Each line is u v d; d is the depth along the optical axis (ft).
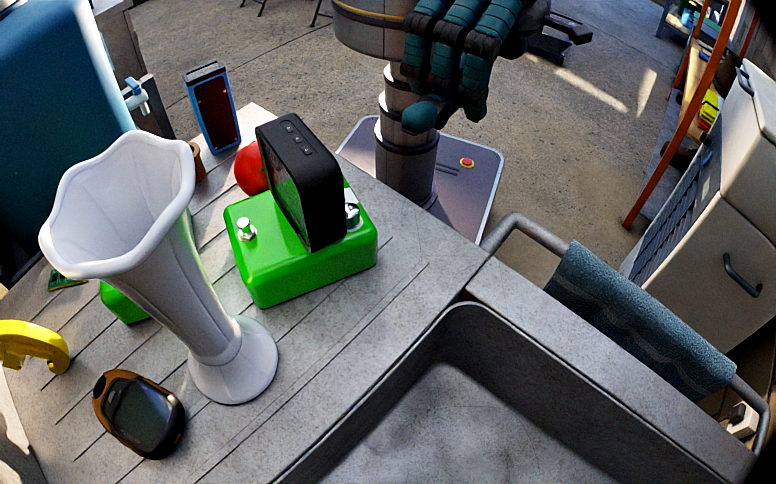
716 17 11.309
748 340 2.216
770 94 1.543
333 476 1.309
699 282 2.131
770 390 1.533
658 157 5.256
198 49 8.105
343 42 2.446
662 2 12.715
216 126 1.479
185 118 6.404
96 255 0.566
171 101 6.787
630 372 0.998
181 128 6.232
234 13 9.380
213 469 0.868
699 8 9.369
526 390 1.284
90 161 0.567
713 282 2.027
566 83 7.100
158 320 0.686
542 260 4.599
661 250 2.659
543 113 6.398
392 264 1.253
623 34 9.356
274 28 8.502
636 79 7.573
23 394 0.914
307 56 7.520
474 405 1.471
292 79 6.982
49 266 1.238
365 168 4.203
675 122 5.941
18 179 1.204
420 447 1.377
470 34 1.157
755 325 1.820
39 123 1.178
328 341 1.102
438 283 1.211
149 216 0.668
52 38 1.031
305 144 0.915
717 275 1.975
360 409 1.022
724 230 1.791
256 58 7.580
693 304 2.255
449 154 4.335
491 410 1.454
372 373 1.046
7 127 1.050
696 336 1.041
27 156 1.197
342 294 1.192
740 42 6.049
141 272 0.516
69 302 1.148
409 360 1.131
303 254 1.077
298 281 1.119
